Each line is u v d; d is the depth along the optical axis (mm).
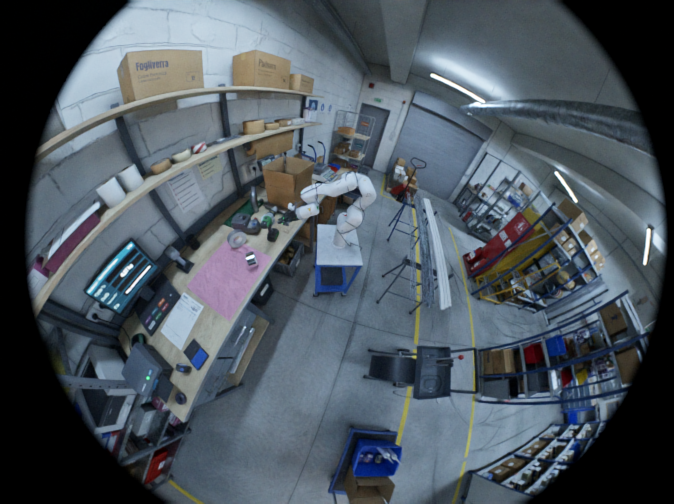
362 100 3310
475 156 3237
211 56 331
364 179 868
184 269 651
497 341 1496
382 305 1760
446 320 1719
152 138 331
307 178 1155
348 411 893
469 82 1529
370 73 2375
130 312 337
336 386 1059
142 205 409
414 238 2772
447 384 634
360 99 3301
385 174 4739
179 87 236
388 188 3726
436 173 4132
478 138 2894
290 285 1700
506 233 1865
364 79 2843
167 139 420
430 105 2721
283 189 1056
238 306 671
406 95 2877
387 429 770
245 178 1252
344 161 3525
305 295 1662
